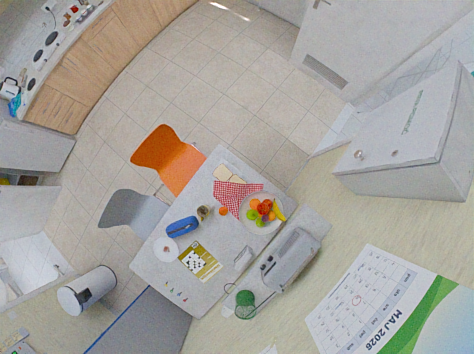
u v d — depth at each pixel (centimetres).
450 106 25.3
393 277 31.3
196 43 205.9
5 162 112.6
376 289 33.2
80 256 193.6
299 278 65.0
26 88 112.0
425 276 24.4
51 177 198.1
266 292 69.5
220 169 123.3
